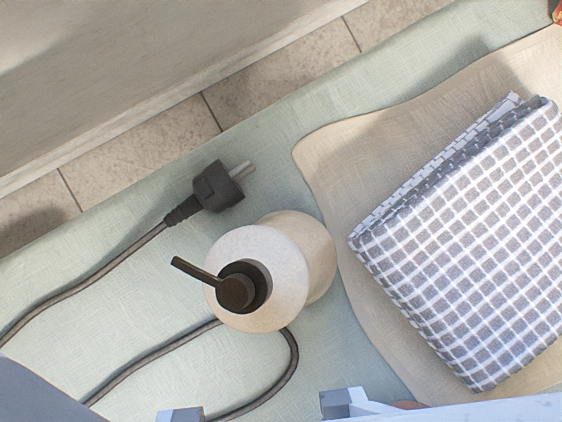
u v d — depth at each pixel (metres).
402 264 0.542
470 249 0.546
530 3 0.611
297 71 1.476
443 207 0.538
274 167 0.605
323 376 0.613
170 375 0.607
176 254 0.604
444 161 0.571
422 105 0.608
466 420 0.201
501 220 0.546
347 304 0.612
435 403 0.617
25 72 0.837
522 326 0.547
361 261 0.609
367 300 0.611
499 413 0.203
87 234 0.600
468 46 0.610
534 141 0.539
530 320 0.547
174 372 0.607
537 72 0.612
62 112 1.136
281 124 0.605
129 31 0.897
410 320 0.591
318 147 0.605
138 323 0.605
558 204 0.554
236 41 1.317
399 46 0.607
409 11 1.482
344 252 0.609
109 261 0.596
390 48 0.608
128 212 0.601
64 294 0.594
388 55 0.607
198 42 1.161
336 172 0.607
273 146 0.605
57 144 1.375
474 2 0.610
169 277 0.604
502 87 0.611
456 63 0.610
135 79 1.182
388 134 0.608
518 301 0.546
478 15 0.609
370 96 0.607
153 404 0.607
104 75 1.047
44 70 0.869
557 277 0.551
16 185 1.445
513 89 0.612
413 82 0.608
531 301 0.547
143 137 1.466
